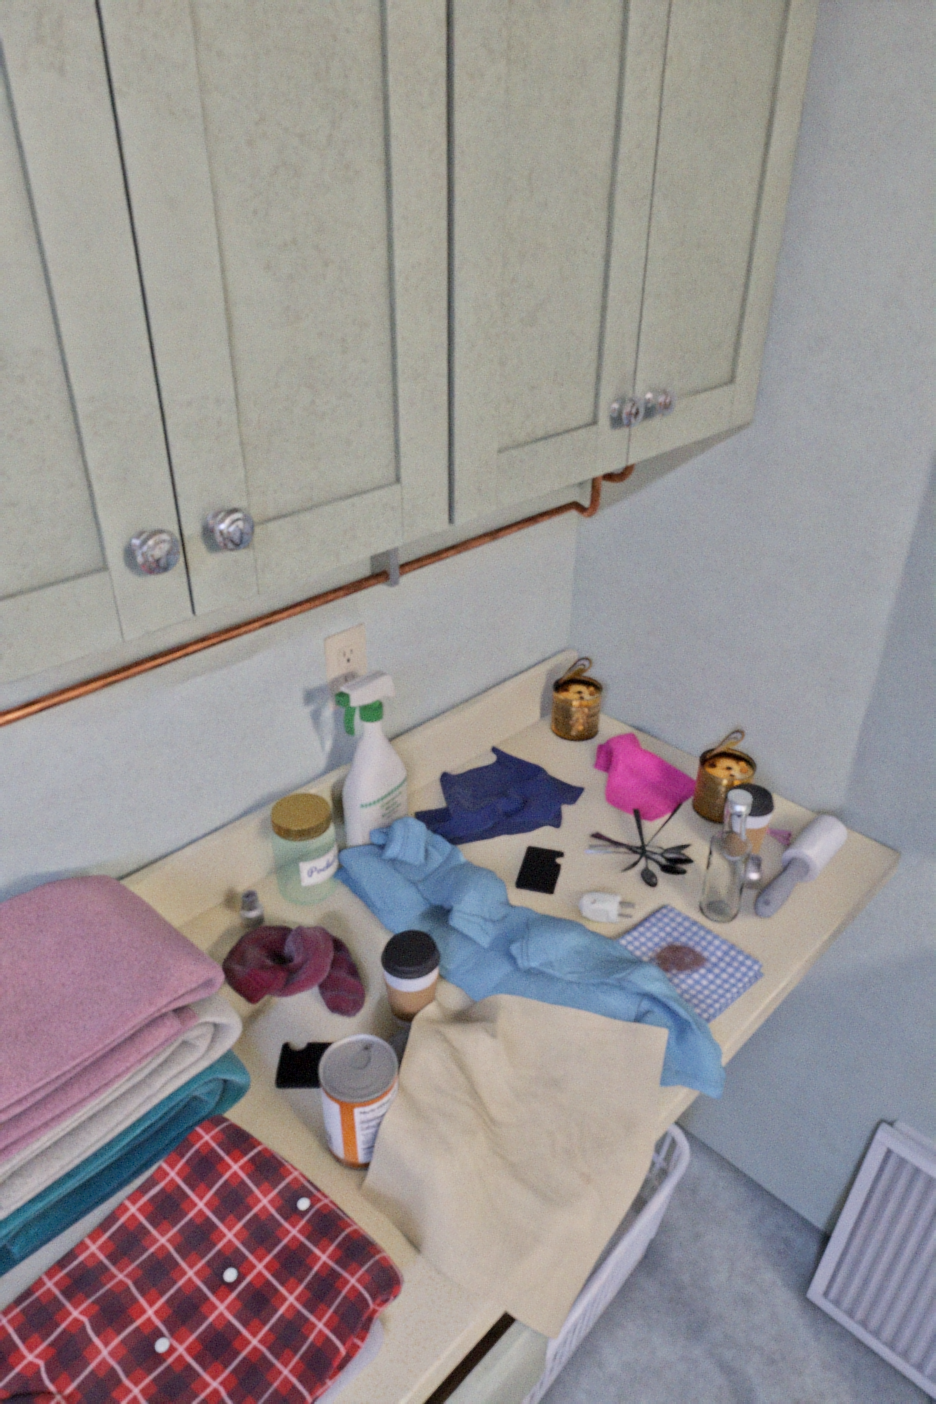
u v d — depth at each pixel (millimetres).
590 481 1533
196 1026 942
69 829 1094
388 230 741
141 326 623
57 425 616
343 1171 937
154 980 889
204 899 1233
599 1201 921
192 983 900
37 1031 841
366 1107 888
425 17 689
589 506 1450
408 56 691
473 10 716
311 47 645
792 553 1330
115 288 602
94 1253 803
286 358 720
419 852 1272
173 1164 850
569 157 853
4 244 556
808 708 1404
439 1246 858
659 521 1468
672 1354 1617
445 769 1508
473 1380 834
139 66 565
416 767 1452
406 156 721
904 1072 1527
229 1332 753
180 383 657
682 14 878
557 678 1646
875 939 1471
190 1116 957
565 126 836
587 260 920
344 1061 920
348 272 731
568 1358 1603
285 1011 1105
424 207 750
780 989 1145
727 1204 1844
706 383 1153
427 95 714
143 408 645
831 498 1261
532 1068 1036
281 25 625
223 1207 829
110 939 935
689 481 1404
